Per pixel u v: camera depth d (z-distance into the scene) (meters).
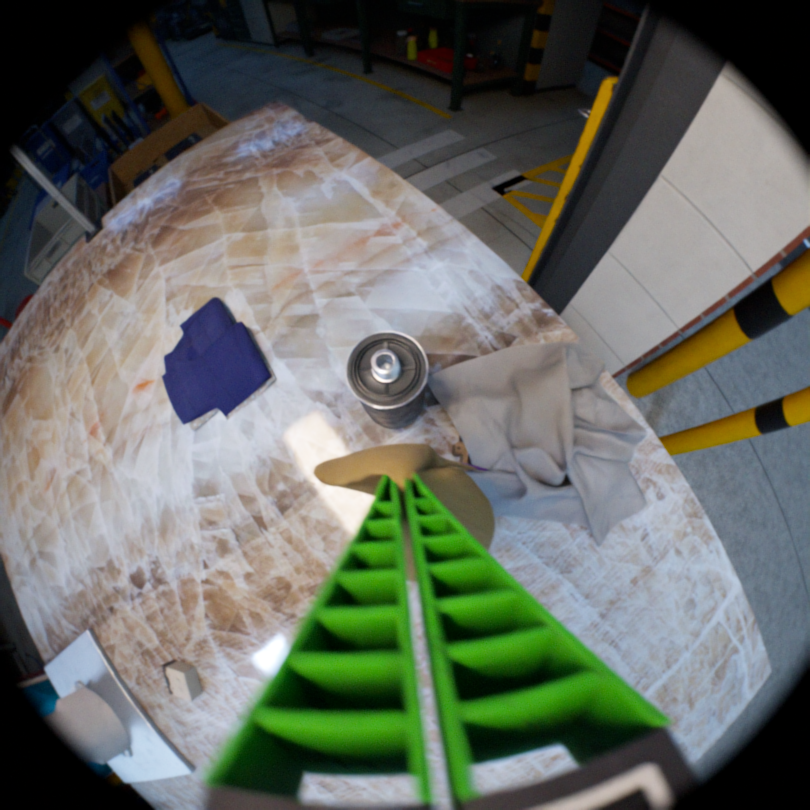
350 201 0.525
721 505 1.074
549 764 0.302
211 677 0.350
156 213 0.558
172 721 0.322
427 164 1.520
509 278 0.479
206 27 3.109
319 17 2.107
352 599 0.057
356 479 0.142
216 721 0.329
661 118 0.286
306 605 0.380
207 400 0.430
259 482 0.418
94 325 0.494
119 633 0.359
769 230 0.251
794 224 0.204
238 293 0.487
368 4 1.689
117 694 0.313
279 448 0.428
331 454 0.425
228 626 0.372
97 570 0.385
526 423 0.385
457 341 0.456
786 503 1.036
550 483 0.371
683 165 0.315
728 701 0.285
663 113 0.276
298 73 1.957
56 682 0.298
